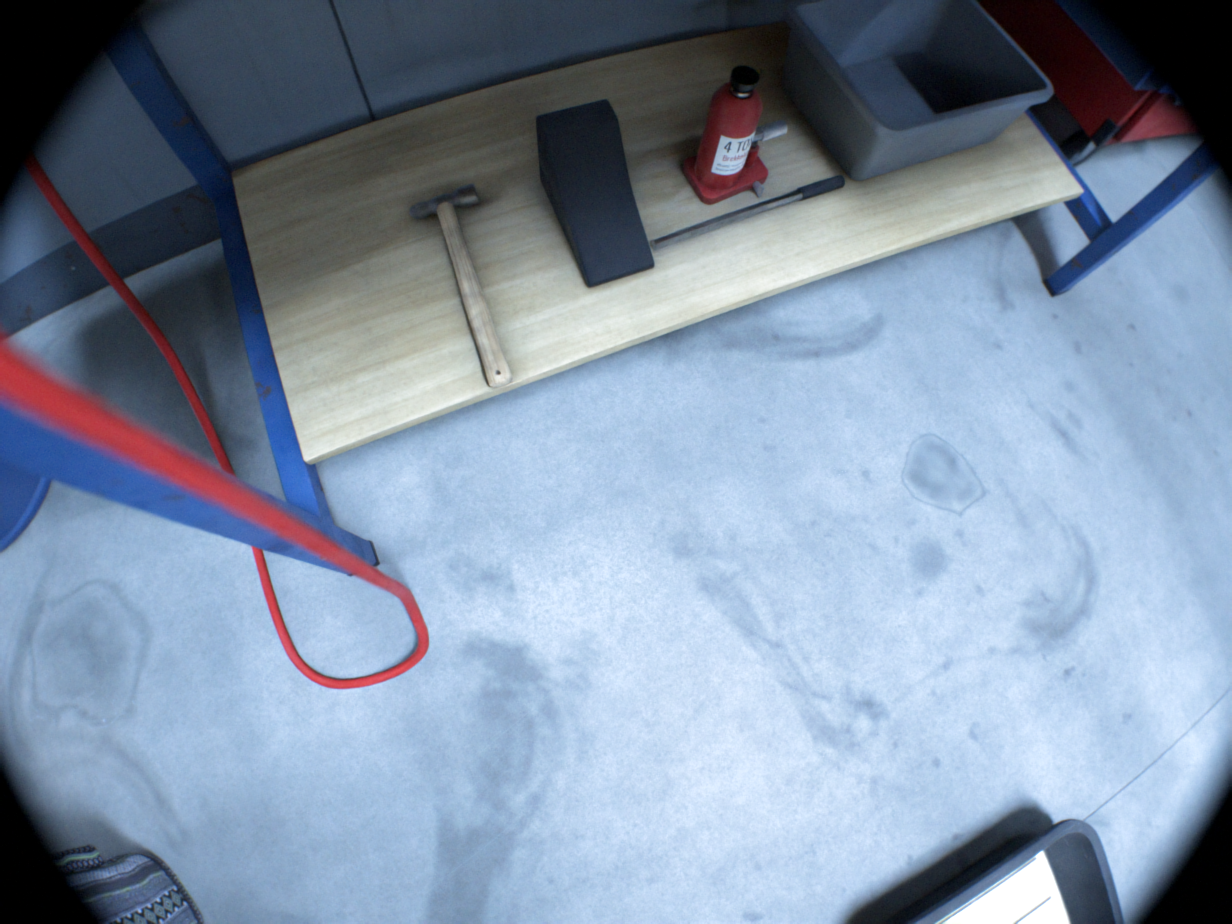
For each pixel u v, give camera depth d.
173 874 0.774
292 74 0.828
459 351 0.809
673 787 0.870
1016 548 1.002
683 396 1.031
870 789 0.886
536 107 0.928
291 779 0.834
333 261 0.832
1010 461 1.044
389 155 0.886
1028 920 0.837
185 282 1.026
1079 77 1.041
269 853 0.804
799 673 0.925
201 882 0.782
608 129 0.776
